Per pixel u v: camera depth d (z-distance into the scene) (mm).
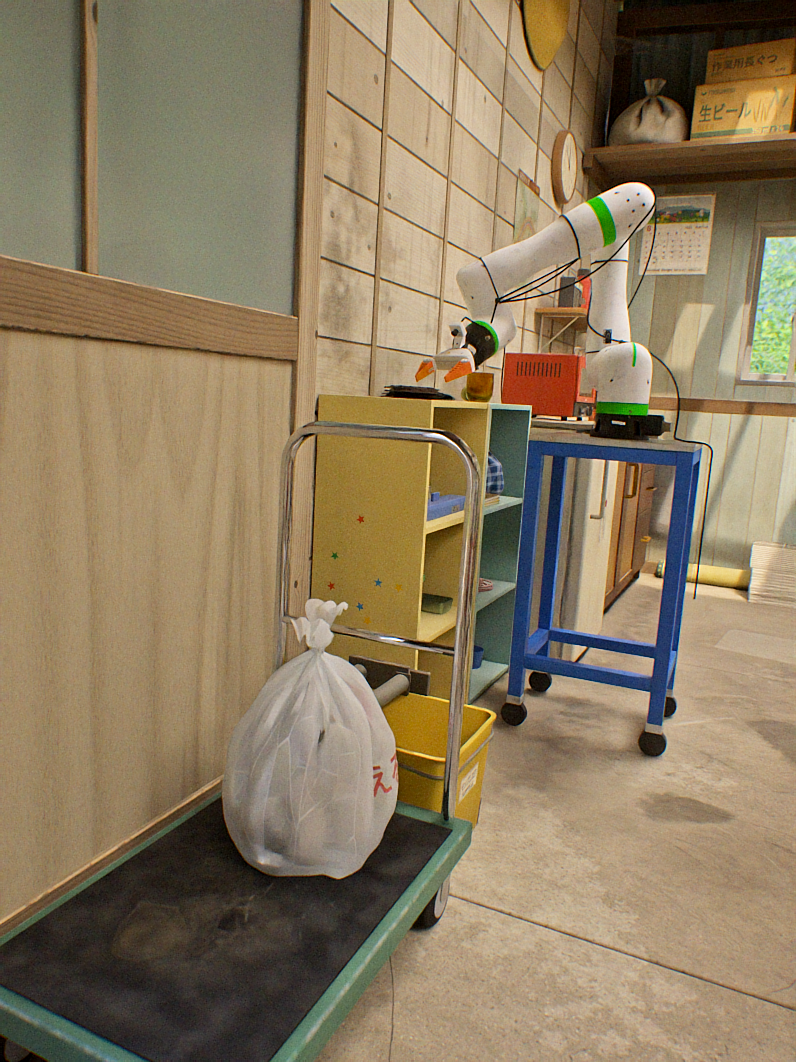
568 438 2067
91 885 1156
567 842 1658
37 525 1155
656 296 4248
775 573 3844
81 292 1162
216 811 1377
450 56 2383
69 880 1282
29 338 1104
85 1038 891
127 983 972
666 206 4167
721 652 3049
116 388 1260
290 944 1057
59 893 1266
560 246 2053
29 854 1215
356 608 1959
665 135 3801
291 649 1816
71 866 1297
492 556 2644
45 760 1221
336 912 1127
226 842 1285
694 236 4128
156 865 1213
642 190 2024
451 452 2222
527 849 1624
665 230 4184
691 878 1555
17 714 1163
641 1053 1125
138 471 1326
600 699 2484
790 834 1741
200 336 1408
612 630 3265
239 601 1631
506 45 2785
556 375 2611
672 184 4146
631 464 3410
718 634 3297
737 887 1534
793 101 3527
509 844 1638
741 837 1717
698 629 3356
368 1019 1158
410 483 1854
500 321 2097
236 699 1663
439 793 1461
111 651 1320
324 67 1652
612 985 1254
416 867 1246
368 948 1062
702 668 2844
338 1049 1102
